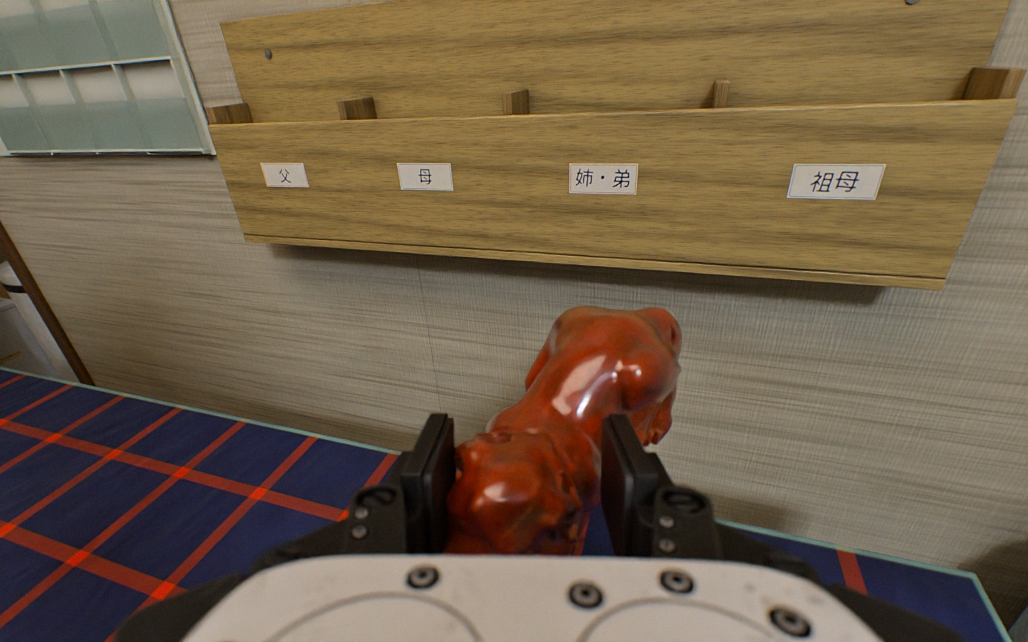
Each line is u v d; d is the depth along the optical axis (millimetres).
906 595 284
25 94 571
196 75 494
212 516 367
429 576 73
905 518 465
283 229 479
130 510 377
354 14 405
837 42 312
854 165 298
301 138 422
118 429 468
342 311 585
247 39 448
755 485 505
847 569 300
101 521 369
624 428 137
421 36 395
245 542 344
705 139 319
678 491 111
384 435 672
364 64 423
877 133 287
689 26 333
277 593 72
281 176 448
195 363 742
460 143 376
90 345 822
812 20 311
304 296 594
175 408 493
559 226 381
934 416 411
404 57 408
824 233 322
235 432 453
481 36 380
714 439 495
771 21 318
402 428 652
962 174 283
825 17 308
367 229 445
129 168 589
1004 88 265
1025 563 447
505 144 365
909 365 398
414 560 79
